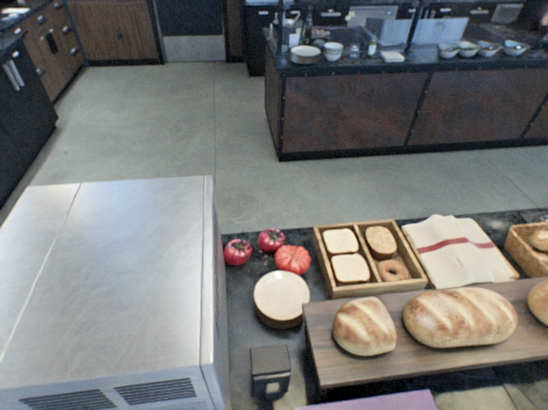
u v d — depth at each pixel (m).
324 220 2.525
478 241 1.166
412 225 1.220
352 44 2.514
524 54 2.687
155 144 3.264
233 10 4.431
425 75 2.599
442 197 2.742
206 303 0.527
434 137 3.036
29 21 3.350
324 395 0.780
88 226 0.645
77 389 0.462
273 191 2.767
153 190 0.727
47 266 0.575
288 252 1.060
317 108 2.681
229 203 2.650
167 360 0.461
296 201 2.679
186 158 3.098
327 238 1.113
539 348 0.759
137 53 4.652
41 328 0.492
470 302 0.740
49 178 2.849
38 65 3.452
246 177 2.900
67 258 0.588
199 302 0.528
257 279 1.063
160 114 3.715
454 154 3.212
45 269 0.570
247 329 0.939
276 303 0.943
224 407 0.606
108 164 3.010
